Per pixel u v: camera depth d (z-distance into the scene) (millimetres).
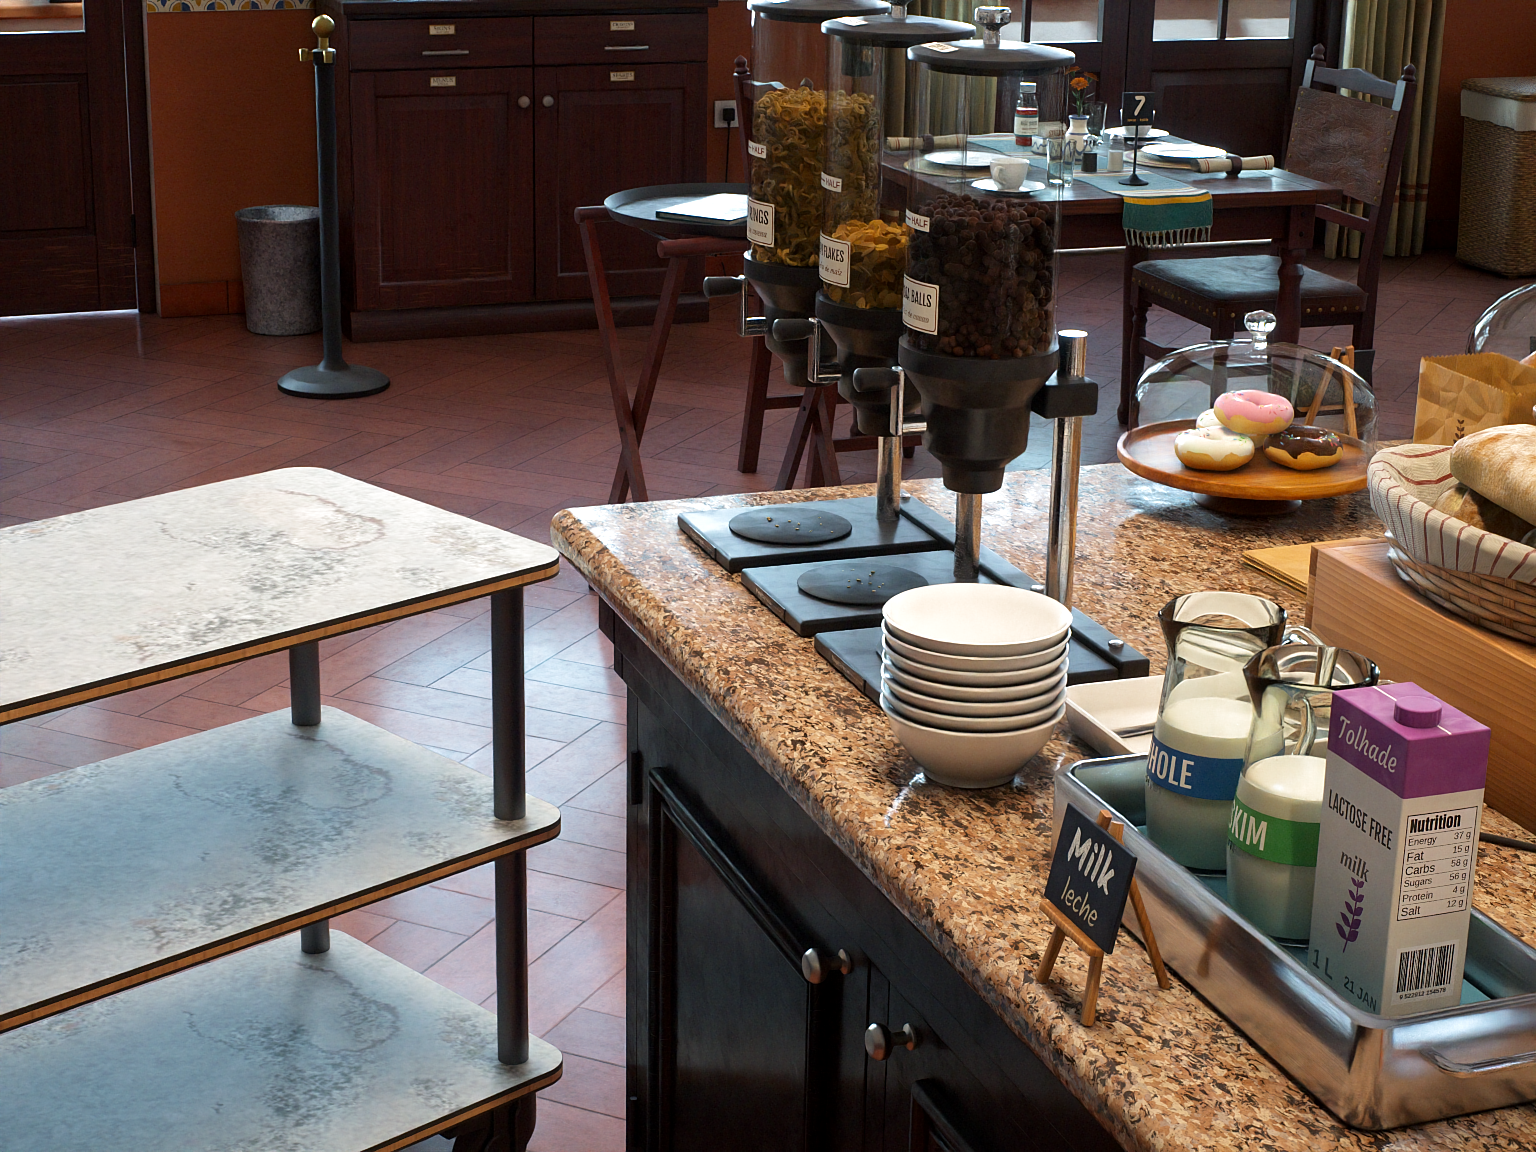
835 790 2101
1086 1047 1701
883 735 2209
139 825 3079
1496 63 9219
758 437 6353
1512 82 8825
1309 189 5938
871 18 2374
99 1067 3186
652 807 2749
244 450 6478
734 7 8207
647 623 2517
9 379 7122
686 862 2700
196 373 7223
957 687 2037
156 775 3225
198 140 7763
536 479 6281
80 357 7378
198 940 2794
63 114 7698
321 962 3470
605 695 4904
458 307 7689
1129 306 6785
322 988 3399
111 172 7792
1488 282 8794
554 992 3757
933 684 2044
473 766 4560
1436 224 9317
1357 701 1650
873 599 2489
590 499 6129
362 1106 3112
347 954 3494
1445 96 9187
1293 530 2799
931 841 2001
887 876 1983
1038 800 2082
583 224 5247
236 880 2940
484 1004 3718
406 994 3388
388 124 7441
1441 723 1616
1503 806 2067
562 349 7576
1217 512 2858
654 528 2760
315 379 7019
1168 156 6216
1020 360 2223
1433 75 9006
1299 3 9146
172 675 2676
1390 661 2202
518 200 7634
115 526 3108
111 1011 3324
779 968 2452
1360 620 2241
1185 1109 1618
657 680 2655
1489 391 2550
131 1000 3354
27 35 7593
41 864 2969
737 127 8328
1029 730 2058
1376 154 6299
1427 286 8705
